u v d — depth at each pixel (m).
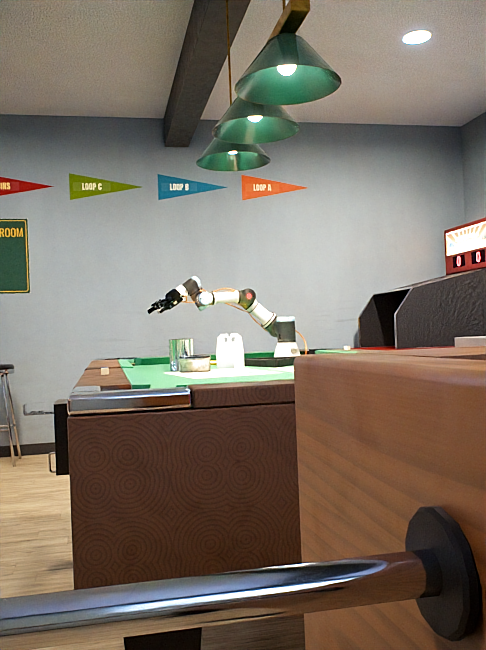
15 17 3.689
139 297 5.430
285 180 5.704
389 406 0.268
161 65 4.423
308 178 5.747
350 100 5.249
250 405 1.308
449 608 0.214
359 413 0.300
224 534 1.281
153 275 5.457
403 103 5.370
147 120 5.470
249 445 1.295
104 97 4.966
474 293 5.074
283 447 1.309
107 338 5.372
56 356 5.287
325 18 3.851
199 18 3.428
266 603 0.205
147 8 3.649
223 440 1.284
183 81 4.152
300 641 1.906
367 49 4.302
